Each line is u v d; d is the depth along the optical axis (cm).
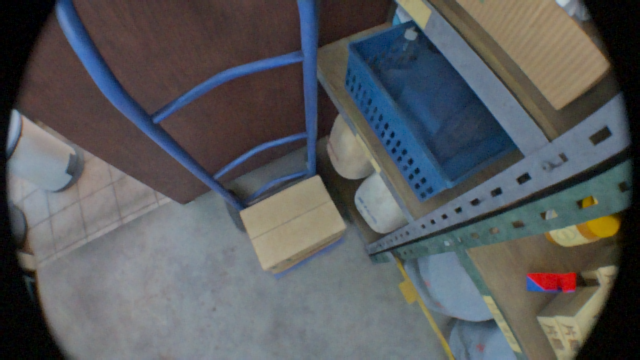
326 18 71.0
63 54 43.8
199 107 76.7
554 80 21.4
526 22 21.3
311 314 109.9
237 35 62.4
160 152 84.7
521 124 24.9
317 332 107.5
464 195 38.2
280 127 108.0
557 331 35.7
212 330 106.9
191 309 109.5
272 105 93.1
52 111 52.0
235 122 91.1
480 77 27.1
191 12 51.8
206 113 80.3
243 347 105.0
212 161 105.0
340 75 70.0
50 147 112.2
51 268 112.4
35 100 47.0
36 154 103.7
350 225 122.6
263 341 106.0
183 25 53.4
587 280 40.7
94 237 118.5
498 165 61.9
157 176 94.9
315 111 59.5
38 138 104.8
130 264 115.0
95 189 126.6
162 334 105.6
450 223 45.0
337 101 69.3
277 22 64.7
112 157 74.9
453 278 74.8
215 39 60.3
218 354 103.8
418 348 105.5
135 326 106.1
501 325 42.5
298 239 84.1
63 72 46.7
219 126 88.7
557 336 36.0
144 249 117.4
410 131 48.7
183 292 111.7
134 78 57.7
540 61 21.9
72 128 58.9
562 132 21.8
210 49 62.0
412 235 62.6
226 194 75.1
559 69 20.5
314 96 54.0
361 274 115.5
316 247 100.0
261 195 126.9
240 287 113.1
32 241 116.2
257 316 109.3
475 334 82.9
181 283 113.0
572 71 19.5
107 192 126.2
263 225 85.1
